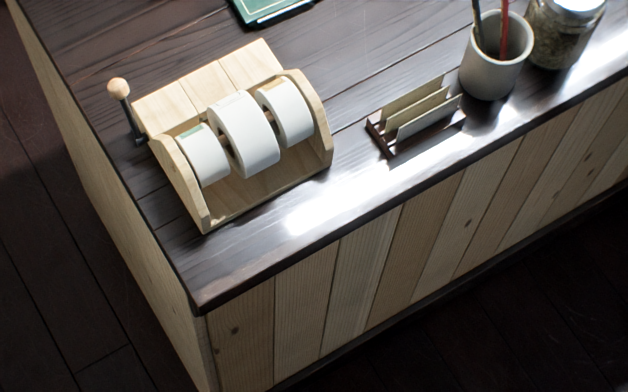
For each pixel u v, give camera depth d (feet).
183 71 4.122
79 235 7.051
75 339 6.784
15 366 6.707
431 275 6.164
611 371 6.806
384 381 6.739
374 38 4.202
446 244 5.683
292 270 4.472
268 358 5.634
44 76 5.161
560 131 4.964
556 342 6.868
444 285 6.652
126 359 6.745
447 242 5.655
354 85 4.125
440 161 4.008
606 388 6.763
